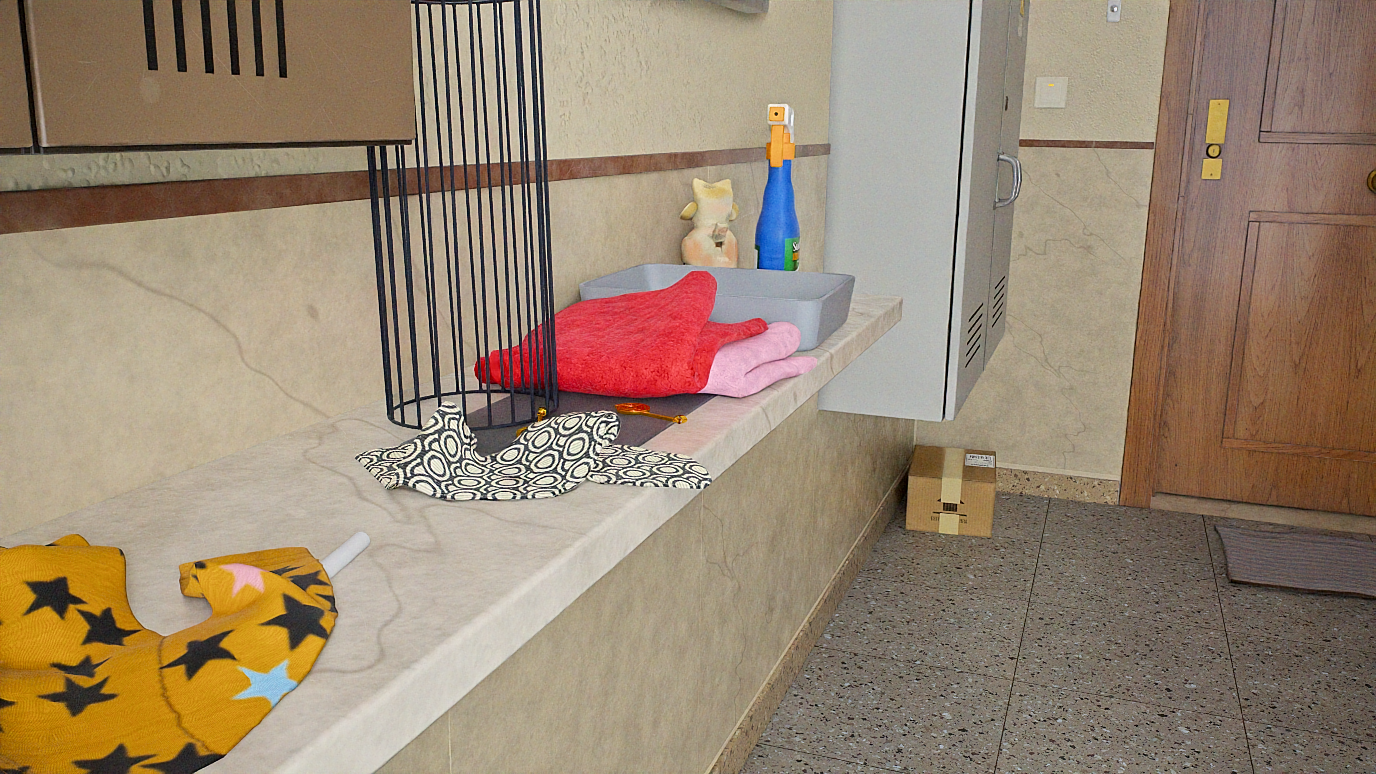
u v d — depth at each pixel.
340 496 0.641
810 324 1.047
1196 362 3.236
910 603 2.557
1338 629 2.459
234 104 0.518
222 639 0.434
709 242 1.302
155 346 0.652
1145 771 1.906
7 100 0.413
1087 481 3.256
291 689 0.422
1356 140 2.989
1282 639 2.407
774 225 1.338
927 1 1.989
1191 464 3.295
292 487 0.655
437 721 0.981
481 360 0.895
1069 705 2.119
